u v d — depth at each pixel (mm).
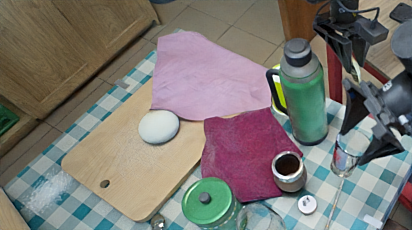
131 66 2005
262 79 995
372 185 856
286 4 1720
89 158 871
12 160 1733
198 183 721
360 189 851
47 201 839
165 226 811
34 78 1657
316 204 825
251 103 947
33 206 834
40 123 1831
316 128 842
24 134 1788
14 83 1592
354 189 851
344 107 961
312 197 824
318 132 861
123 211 809
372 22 684
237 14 2195
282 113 947
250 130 890
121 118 925
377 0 1130
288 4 1733
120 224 813
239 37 2106
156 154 876
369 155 584
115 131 907
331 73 1241
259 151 870
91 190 833
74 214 824
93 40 1817
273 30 2131
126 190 832
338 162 617
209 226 700
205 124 862
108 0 1798
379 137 500
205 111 933
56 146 908
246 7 2224
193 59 1020
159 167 859
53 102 1778
